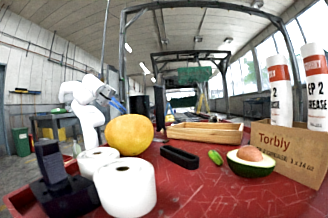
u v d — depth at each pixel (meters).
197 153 0.330
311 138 0.079
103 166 0.162
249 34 3.401
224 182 0.174
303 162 0.087
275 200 0.085
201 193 0.159
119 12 2.612
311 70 0.078
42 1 1.207
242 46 4.540
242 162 0.161
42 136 2.428
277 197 0.088
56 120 0.768
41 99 2.482
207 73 5.220
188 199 0.150
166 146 0.357
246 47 4.381
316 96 0.075
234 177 0.180
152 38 4.331
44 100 2.596
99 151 0.224
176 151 0.319
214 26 3.364
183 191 0.172
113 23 3.072
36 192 0.080
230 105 7.200
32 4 1.089
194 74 5.277
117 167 0.160
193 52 4.846
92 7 2.153
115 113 1.718
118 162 0.173
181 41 4.646
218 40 4.339
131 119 0.311
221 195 0.143
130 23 1.853
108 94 0.498
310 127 0.089
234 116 6.372
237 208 0.106
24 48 1.655
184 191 0.172
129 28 3.494
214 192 0.154
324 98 0.060
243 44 4.326
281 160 0.137
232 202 0.120
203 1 1.579
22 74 1.762
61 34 2.812
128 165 0.164
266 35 2.790
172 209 0.133
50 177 0.100
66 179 0.121
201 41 4.386
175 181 0.206
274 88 0.166
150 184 0.136
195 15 2.891
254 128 0.222
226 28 3.362
